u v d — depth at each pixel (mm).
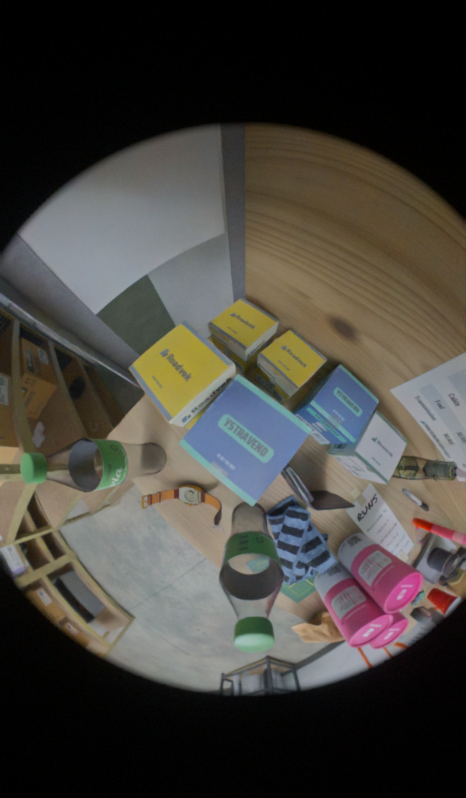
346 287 168
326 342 274
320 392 228
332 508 201
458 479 184
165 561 981
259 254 214
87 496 815
